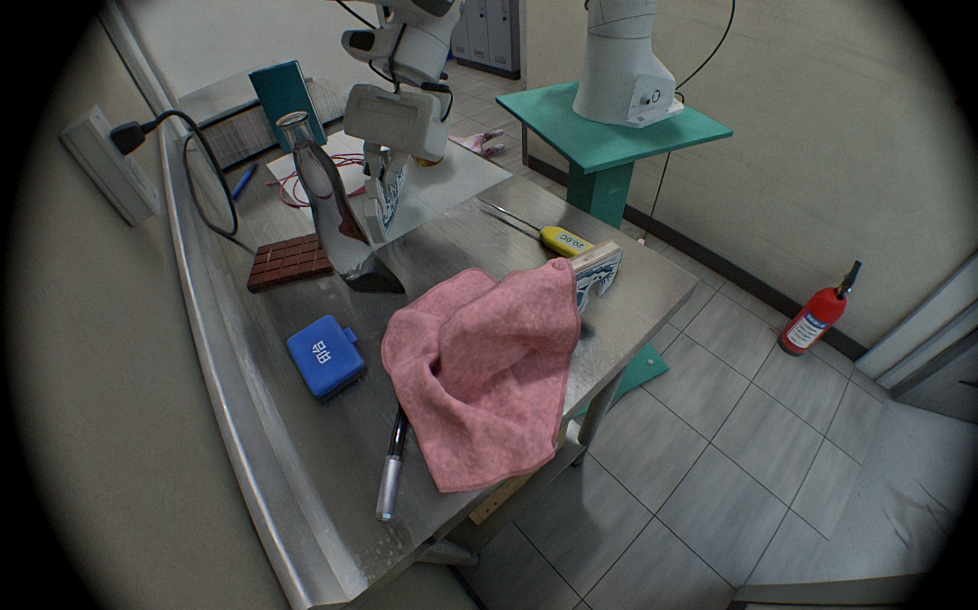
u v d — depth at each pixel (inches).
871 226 36.33
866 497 34.73
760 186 45.27
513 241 18.49
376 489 11.27
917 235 32.46
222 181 16.27
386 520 10.28
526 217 19.68
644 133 23.27
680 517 36.40
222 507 8.28
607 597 32.22
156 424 7.79
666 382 46.77
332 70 76.21
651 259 17.22
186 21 52.06
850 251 39.83
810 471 37.69
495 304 11.44
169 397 9.16
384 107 17.64
